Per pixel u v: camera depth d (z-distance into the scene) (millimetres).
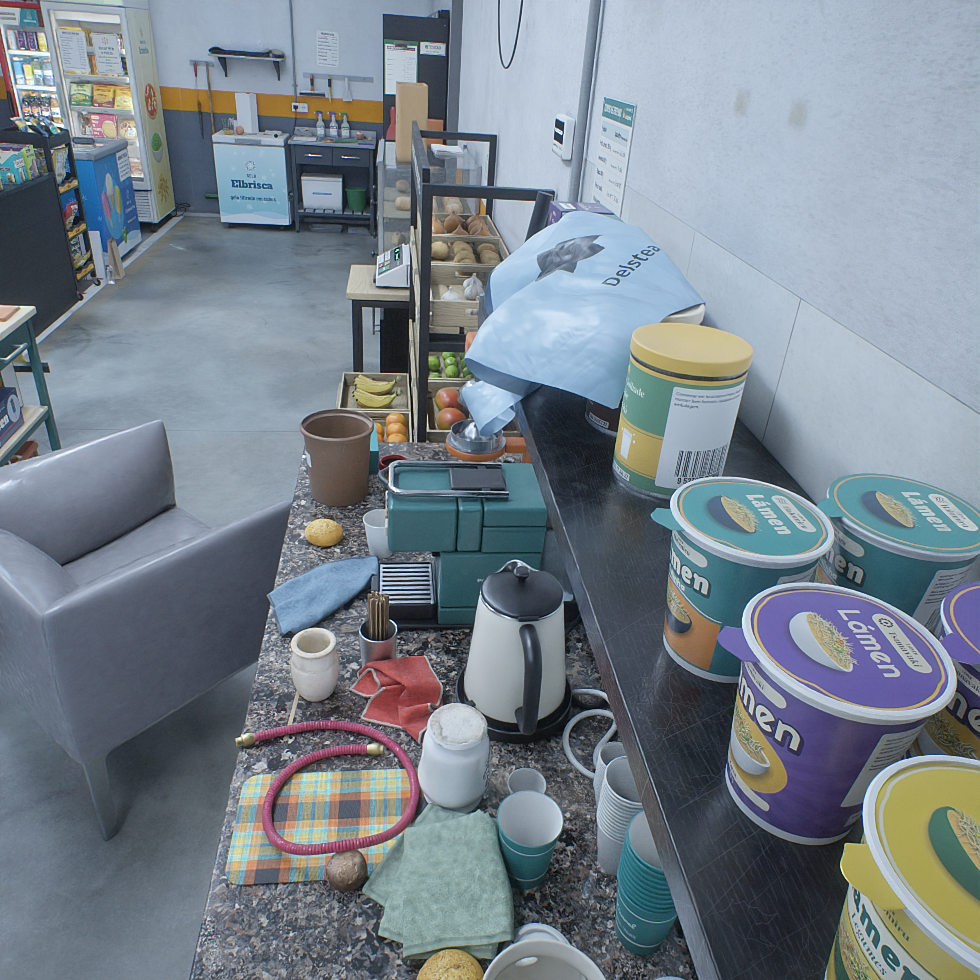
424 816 1016
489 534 1262
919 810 288
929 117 559
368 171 8166
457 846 948
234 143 7412
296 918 903
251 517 1952
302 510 1666
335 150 7538
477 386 929
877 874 266
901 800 292
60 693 1676
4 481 2043
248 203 7682
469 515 1239
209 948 867
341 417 1721
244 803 1028
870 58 628
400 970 860
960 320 528
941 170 547
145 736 2247
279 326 5387
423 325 1937
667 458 669
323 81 7706
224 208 7682
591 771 1114
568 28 1709
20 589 1651
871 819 283
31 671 1711
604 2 1418
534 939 778
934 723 405
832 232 681
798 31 740
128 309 5486
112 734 1821
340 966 860
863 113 637
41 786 2081
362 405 2972
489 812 1044
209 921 893
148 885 1864
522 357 759
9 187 4603
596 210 1061
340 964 862
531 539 1276
